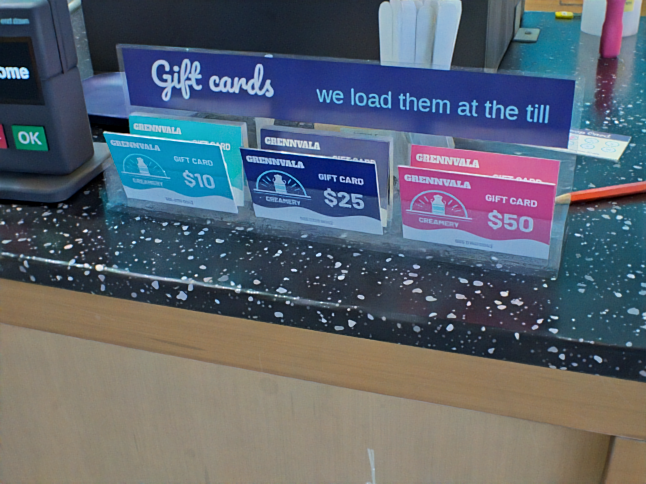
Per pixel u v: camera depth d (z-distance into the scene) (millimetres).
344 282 427
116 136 487
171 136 507
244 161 463
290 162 450
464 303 405
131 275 443
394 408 493
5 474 673
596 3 895
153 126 510
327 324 413
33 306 525
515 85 419
